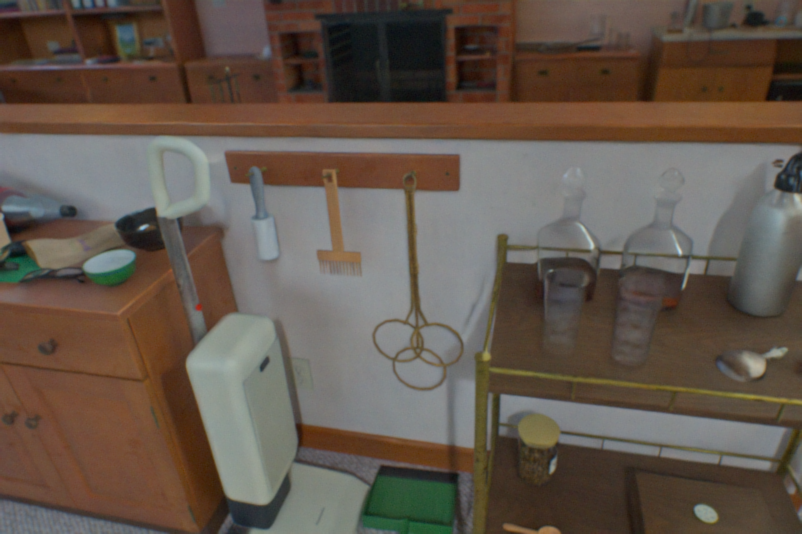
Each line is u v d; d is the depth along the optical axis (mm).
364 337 1475
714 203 1089
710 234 1121
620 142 1074
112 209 1461
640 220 1141
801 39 3606
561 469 1370
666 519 1136
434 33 4054
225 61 4212
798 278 1123
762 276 943
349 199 1278
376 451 1668
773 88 3379
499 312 1040
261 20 4400
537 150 1119
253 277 1463
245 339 1161
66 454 1366
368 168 1205
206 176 989
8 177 1491
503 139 1104
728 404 798
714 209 1095
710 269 1157
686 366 876
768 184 1048
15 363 1238
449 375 1471
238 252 1433
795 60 3671
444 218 1244
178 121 1263
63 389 1233
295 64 4128
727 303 1025
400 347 1463
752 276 956
